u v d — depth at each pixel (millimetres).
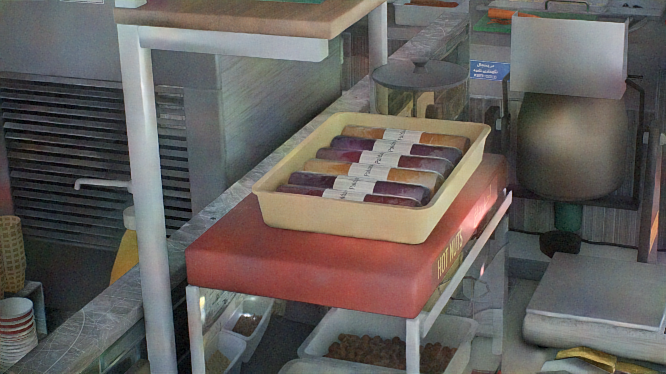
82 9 1833
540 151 2403
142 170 1365
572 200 2429
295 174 1508
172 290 1515
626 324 1846
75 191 1963
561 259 2056
